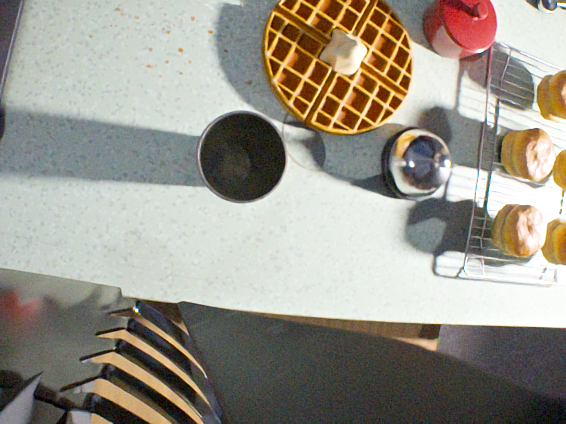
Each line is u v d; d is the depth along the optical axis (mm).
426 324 563
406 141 399
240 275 397
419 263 444
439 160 373
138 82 364
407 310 445
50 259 354
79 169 356
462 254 458
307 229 411
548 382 1509
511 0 460
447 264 454
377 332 544
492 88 457
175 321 479
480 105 454
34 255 350
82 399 58
